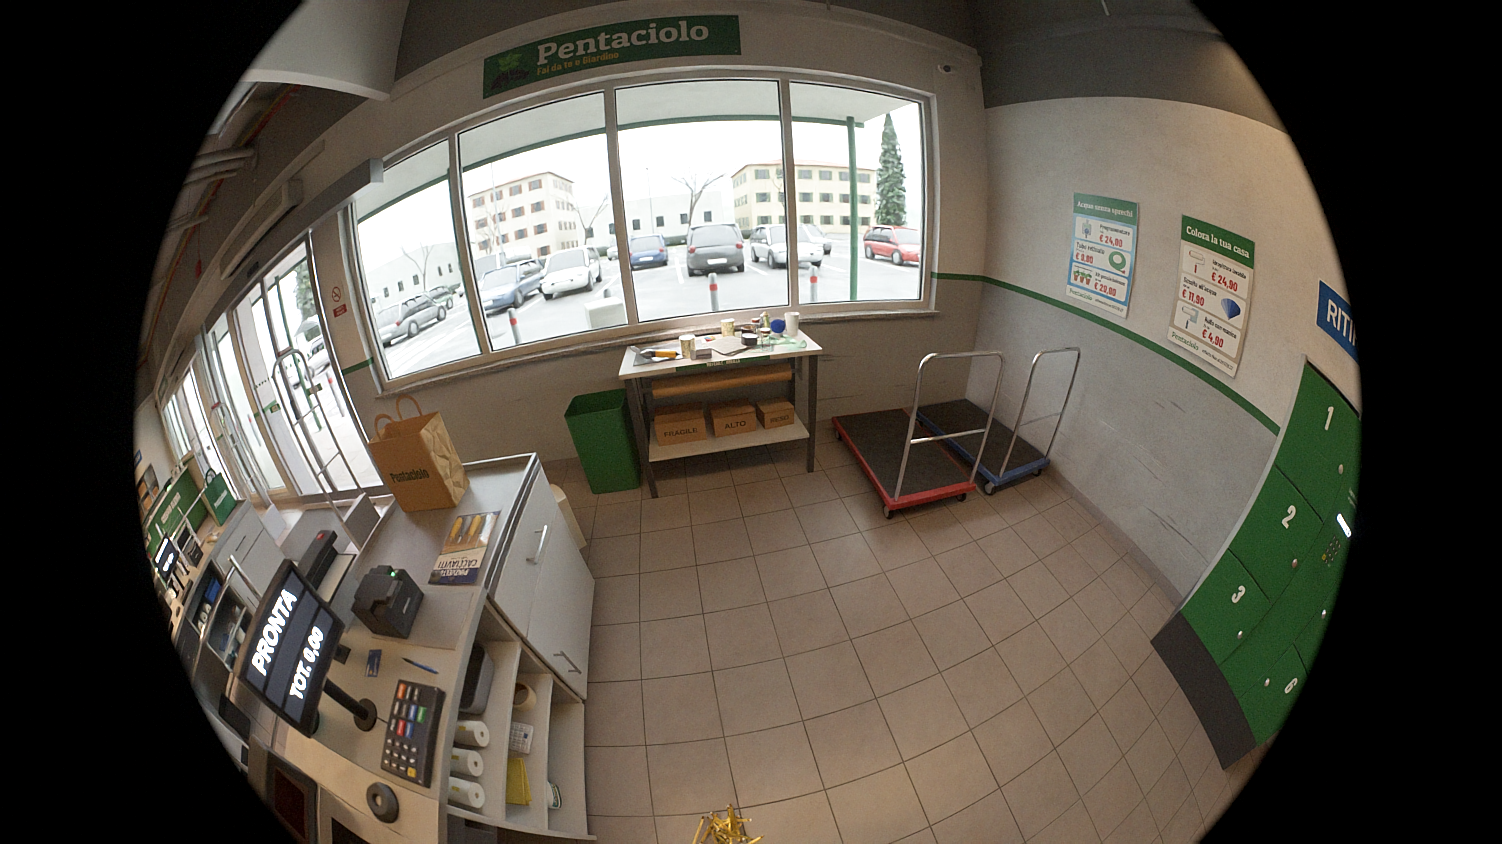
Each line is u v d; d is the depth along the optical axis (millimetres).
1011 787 686
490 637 817
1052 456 2134
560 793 747
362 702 359
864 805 798
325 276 1430
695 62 1522
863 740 1029
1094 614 1206
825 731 1084
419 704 409
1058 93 1153
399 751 299
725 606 1635
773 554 1900
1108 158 1076
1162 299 1074
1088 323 1660
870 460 2268
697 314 2434
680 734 1098
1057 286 1840
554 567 1221
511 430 2425
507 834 587
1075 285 1680
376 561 777
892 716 1094
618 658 1388
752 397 2691
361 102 885
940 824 657
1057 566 1530
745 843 711
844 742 1034
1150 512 1292
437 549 862
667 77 1599
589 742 1032
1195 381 950
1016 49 1219
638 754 1012
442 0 677
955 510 2040
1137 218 1061
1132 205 1059
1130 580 1276
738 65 1575
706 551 1942
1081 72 885
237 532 686
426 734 359
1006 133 1754
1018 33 1082
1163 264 1000
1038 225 1836
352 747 251
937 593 1569
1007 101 1587
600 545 1989
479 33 1010
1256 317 467
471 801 370
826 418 2903
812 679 1287
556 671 983
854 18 1403
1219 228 541
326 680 275
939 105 1816
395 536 886
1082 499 1855
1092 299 1575
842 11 1395
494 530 950
